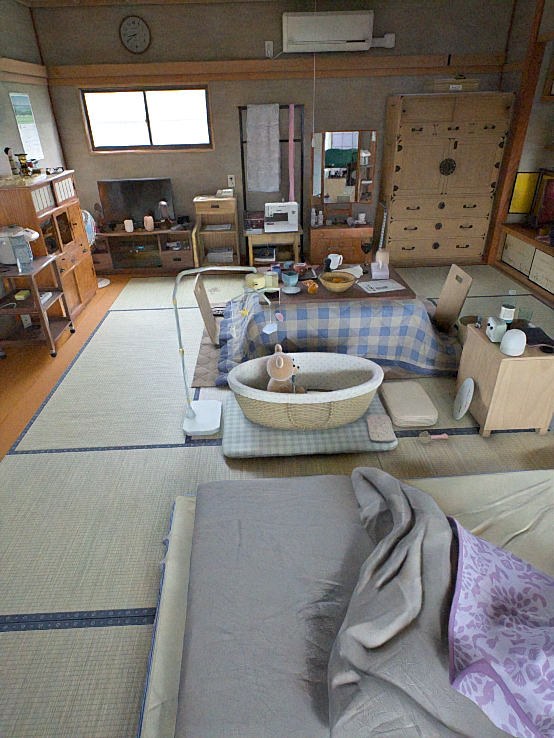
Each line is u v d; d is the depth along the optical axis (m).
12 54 3.825
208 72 4.418
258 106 4.526
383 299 3.039
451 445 2.362
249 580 1.521
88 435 2.517
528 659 1.121
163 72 4.405
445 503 1.907
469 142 4.399
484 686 1.076
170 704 1.290
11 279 3.441
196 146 4.788
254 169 4.812
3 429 2.585
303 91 4.562
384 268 3.391
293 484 1.919
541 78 4.121
